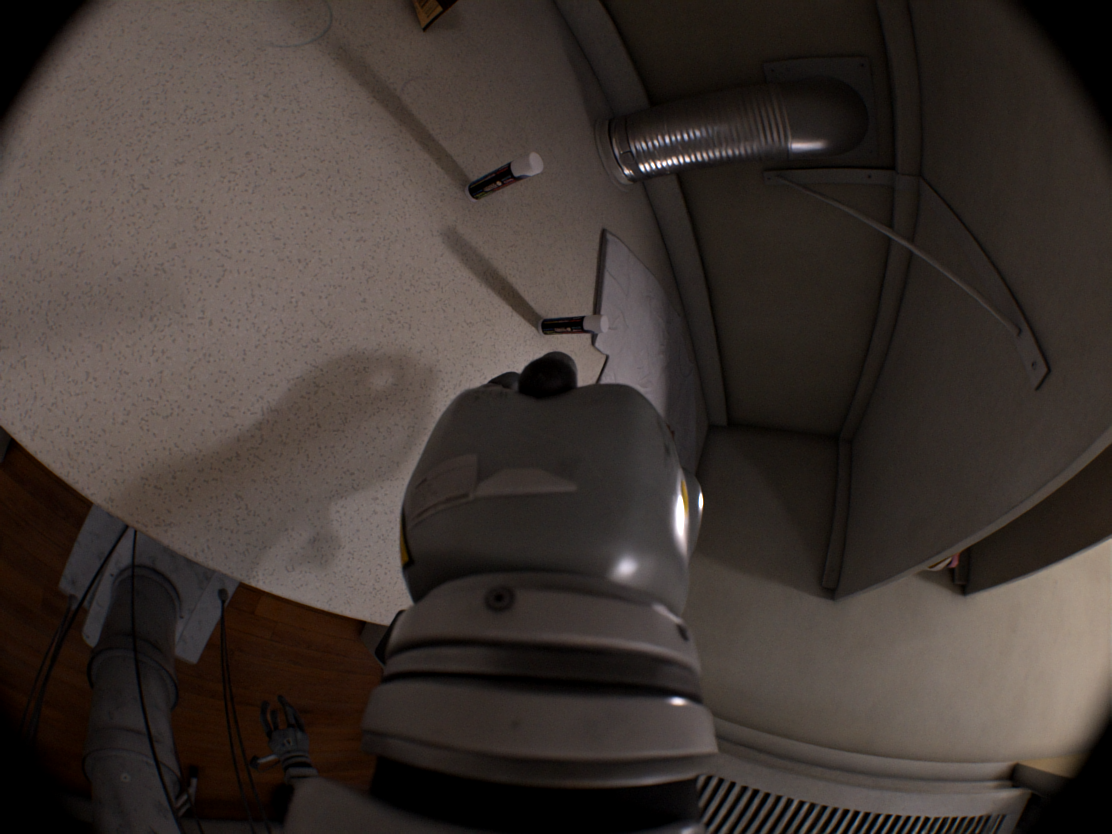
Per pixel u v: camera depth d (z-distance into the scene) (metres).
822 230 0.388
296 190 0.130
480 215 0.239
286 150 0.116
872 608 0.486
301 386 0.158
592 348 0.394
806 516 0.699
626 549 0.051
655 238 0.522
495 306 0.268
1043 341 0.069
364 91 0.137
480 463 0.064
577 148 0.324
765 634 0.597
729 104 0.245
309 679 0.810
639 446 0.064
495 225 0.253
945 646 0.318
